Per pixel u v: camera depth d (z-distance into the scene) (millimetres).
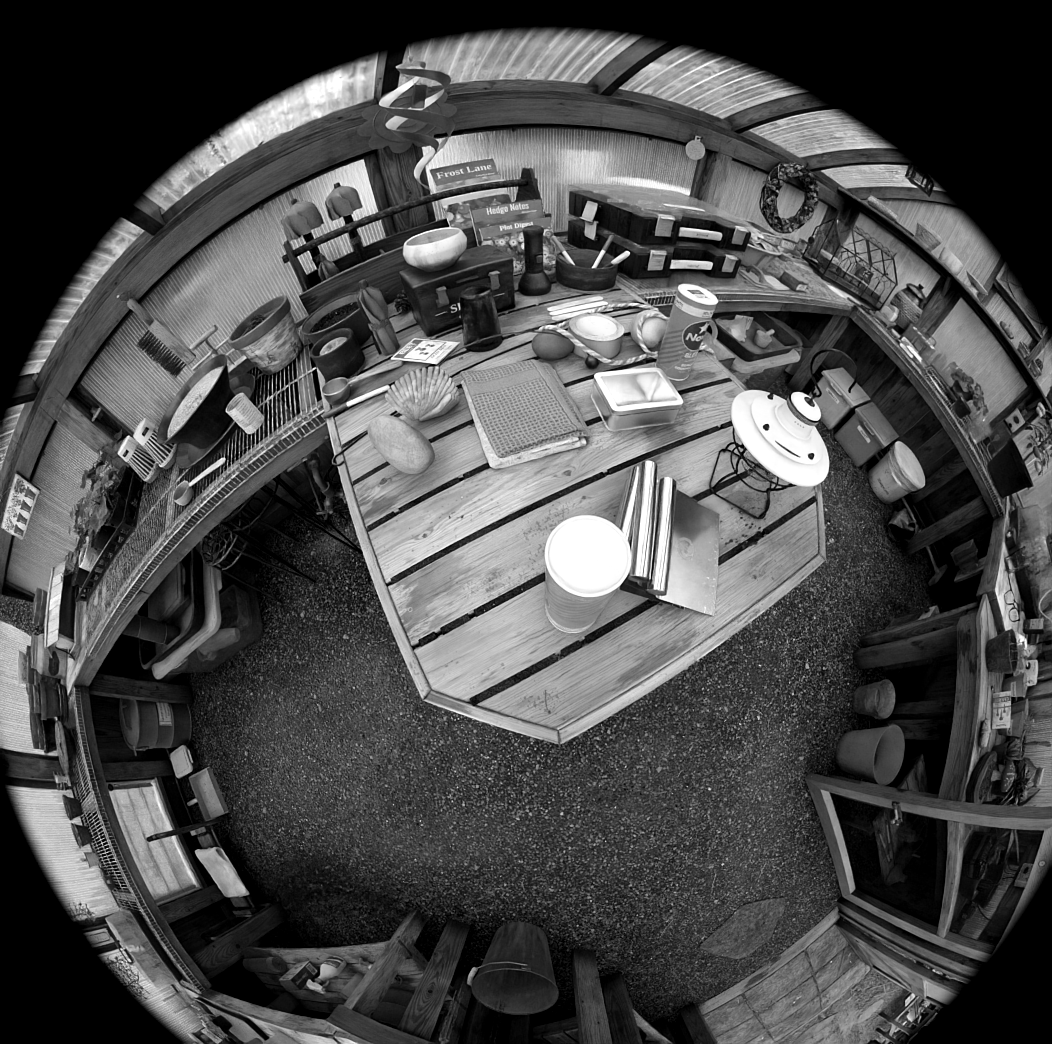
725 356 1138
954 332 479
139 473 475
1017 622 418
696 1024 624
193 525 536
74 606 418
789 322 1535
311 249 420
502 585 445
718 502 476
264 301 529
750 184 547
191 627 807
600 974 883
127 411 411
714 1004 762
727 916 938
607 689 414
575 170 521
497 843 1058
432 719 1169
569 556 268
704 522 453
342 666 1213
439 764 1130
